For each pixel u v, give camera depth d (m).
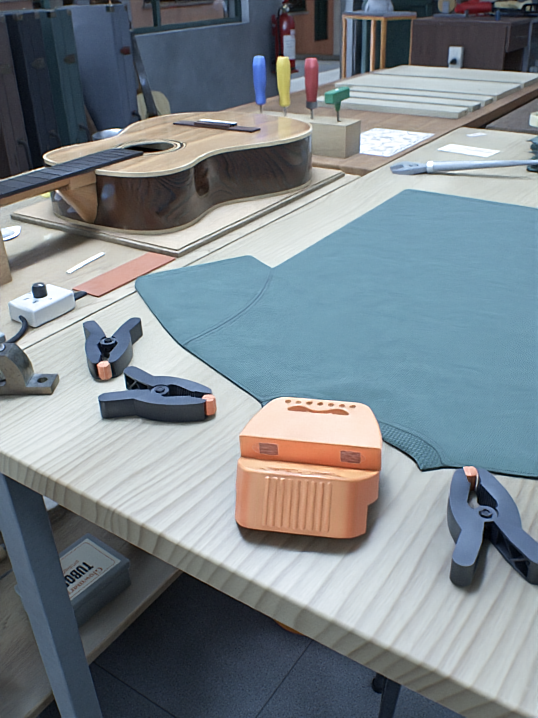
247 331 0.766
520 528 0.467
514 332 0.747
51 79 3.031
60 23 2.919
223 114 1.380
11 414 0.642
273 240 1.033
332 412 0.559
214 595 1.516
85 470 0.567
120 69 3.267
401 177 1.322
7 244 1.056
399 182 1.291
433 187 1.257
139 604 1.226
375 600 0.442
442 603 0.438
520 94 2.160
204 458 0.577
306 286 0.869
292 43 4.837
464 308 0.802
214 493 0.538
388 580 0.456
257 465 0.506
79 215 1.064
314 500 0.477
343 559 0.474
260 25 4.750
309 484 0.478
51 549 0.771
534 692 0.380
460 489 0.504
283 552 0.481
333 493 0.475
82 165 1.015
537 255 0.941
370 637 0.417
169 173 0.999
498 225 1.053
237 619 1.458
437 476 0.548
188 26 4.251
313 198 1.215
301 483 0.479
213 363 0.708
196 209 1.072
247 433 0.535
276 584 0.456
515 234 1.016
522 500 0.519
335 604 0.440
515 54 4.158
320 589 0.451
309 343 0.738
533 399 0.631
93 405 0.652
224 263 0.944
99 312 0.831
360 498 0.483
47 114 2.990
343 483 0.474
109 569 1.220
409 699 1.281
